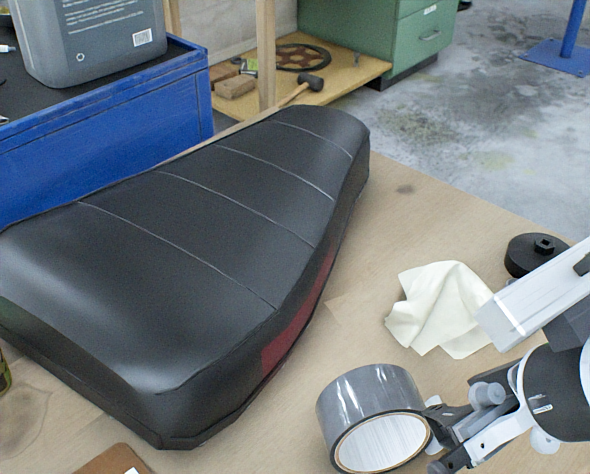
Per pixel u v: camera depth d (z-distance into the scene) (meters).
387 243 0.835
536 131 2.728
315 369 0.676
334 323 0.726
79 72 0.914
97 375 0.589
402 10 2.729
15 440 0.609
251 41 2.957
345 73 2.777
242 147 0.834
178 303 0.609
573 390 0.333
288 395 0.651
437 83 3.067
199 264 0.666
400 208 0.893
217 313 0.610
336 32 2.990
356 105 2.895
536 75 3.140
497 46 3.404
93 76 0.931
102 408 0.620
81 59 0.906
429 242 0.837
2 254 0.649
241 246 0.695
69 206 0.741
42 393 0.651
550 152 2.600
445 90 3.012
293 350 0.696
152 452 0.600
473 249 0.827
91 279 0.618
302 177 0.790
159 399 0.556
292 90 2.652
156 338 0.572
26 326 0.627
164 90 0.978
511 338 0.329
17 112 0.864
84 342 0.578
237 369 0.583
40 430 0.618
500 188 2.405
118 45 0.936
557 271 0.346
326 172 0.801
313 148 0.829
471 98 2.953
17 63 0.980
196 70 1.009
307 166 0.804
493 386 0.376
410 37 2.867
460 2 3.839
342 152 0.831
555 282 0.342
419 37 2.919
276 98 2.598
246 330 0.606
